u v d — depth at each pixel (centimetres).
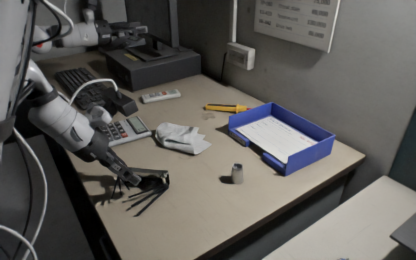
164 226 64.6
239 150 88.1
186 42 148.4
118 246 60.4
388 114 76.8
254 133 91.3
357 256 61.1
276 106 98.9
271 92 109.9
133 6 135.2
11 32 24.1
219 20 121.8
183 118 104.8
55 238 81.7
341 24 79.7
